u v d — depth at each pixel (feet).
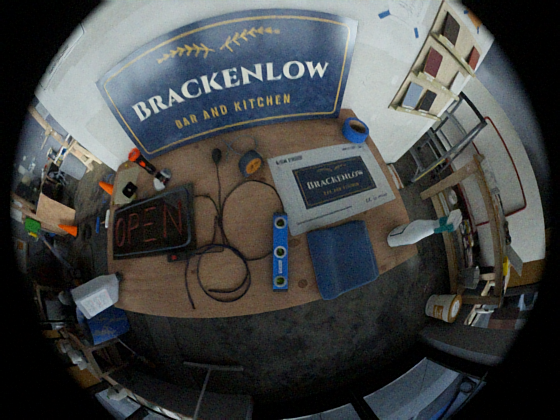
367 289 3.496
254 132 1.898
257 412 1.619
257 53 1.057
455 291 2.606
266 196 1.617
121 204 1.542
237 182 1.663
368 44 1.038
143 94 0.968
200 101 1.369
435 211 4.261
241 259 1.413
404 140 3.387
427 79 1.202
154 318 2.943
